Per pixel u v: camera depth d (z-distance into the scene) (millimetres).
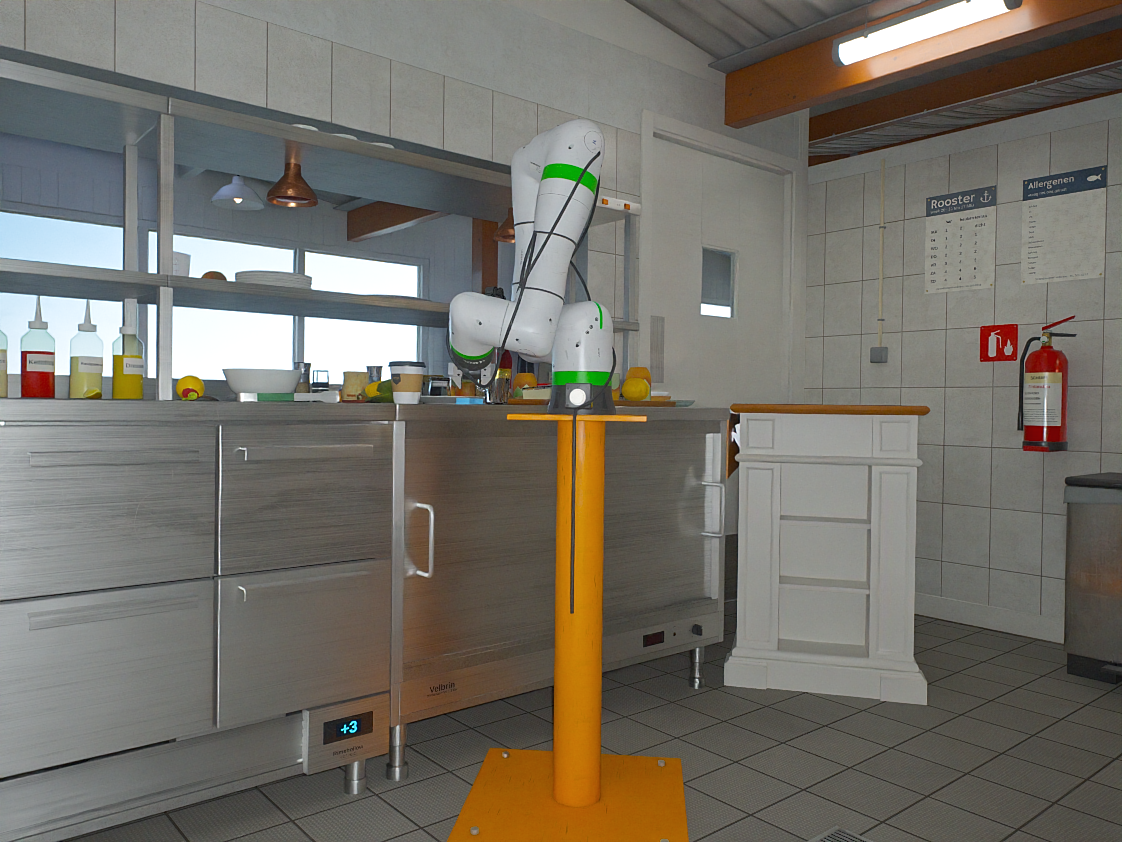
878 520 2688
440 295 7190
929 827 1853
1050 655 3174
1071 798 2002
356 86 2666
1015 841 1798
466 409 2089
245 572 1780
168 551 1654
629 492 2512
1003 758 2227
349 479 1894
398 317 2692
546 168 1879
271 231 6257
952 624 3613
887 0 3103
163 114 2036
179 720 1673
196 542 1687
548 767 2104
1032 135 3428
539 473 2263
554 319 1833
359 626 1916
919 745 2305
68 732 1550
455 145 2902
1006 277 3500
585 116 3278
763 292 4052
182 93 2370
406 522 2009
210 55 2383
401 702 2002
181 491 1667
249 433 1750
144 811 1667
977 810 1935
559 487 1916
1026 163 3442
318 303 2340
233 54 2423
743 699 2649
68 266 1906
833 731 2396
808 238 4216
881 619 2695
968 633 3471
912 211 3807
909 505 2663
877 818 1890
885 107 4897
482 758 2182
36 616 1486
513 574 2214
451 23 2886
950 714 2543
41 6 2122
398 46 2760
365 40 2685
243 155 2372
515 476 2212
